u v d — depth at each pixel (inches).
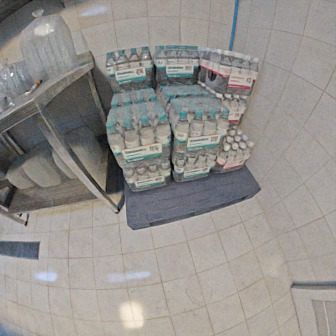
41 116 9.52
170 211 28.15
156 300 20.90
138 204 29.24
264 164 29.65
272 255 24.42
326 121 11.44
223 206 32.91
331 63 6.32
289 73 14.85
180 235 29.80
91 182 20.55
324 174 13.75
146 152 21.28
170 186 31.92
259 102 25.66
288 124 19.73
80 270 23.74
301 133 17.24
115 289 21.98
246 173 33.71
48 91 9.35
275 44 14.06
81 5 10.84
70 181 29.27
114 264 25.50
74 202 25.78
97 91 28.56
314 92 11.74
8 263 19.66
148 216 27.54
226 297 20.30
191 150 23.53
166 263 25.96
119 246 28.15
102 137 39.39
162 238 29.47
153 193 30.83
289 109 18.32
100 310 18.48
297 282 17.40
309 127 15.14
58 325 13.54
